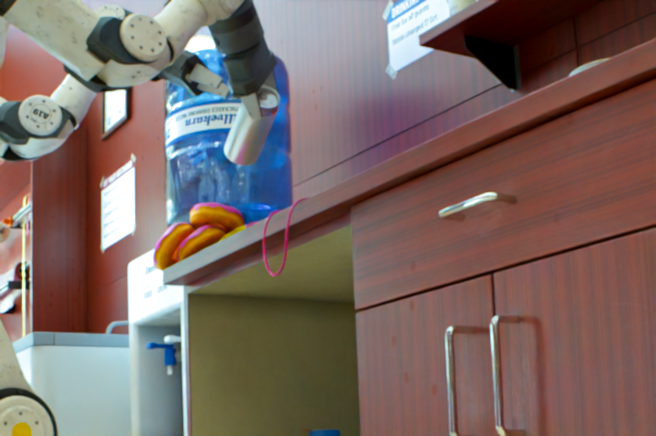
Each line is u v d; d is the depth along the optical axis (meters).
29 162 4.191
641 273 1.107
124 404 2.538
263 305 2.177
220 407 2.117
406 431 1.460
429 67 2.169
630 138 1.114
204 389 2.102
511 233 1.278
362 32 2.375
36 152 1.988
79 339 2.492
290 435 2.190
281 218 1.705
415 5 2.203
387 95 2.296
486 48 1.916
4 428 1.639
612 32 1.743
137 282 2.382
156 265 2.100
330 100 2.491
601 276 1.156
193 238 2.051
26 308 4.488
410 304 1.450
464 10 1.827
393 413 1.485
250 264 1.876
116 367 2.534
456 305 1.368
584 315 1.179
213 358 2.116
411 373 1.450
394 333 1.482
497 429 1.244
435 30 1.898
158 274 2.282
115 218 3.653
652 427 1.097
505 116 1.255
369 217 1.531
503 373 1.294
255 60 1.898
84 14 1.577
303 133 2.595
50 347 2.456
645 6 1.674
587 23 1.788
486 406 1.321
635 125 1.107
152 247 3.378
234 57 1.887
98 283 3.793
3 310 4.293
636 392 1.116
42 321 3.802
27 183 4.471
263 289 2.091
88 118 3.916
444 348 1.390
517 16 1.814
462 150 1.330
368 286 1.534
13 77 4.837
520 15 1.810
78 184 3.897
